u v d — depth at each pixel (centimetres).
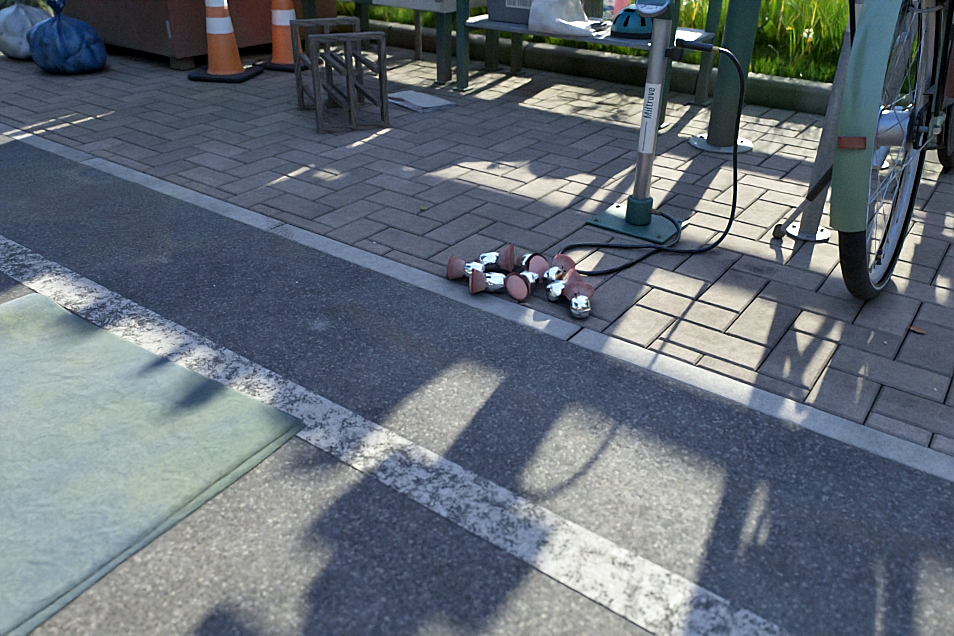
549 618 94.0
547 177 235.7
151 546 103.4
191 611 94.3
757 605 96.1
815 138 275.6
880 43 126.9
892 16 127.3
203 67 367.9
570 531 106.6
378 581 98.7
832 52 333.6
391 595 96.8
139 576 98.9
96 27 382.7
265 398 133.1
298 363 143.0
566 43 375.0
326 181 230.3
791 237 197.5
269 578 98.9
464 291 169.1
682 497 112.9
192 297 165.2
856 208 133.8
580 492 113.6
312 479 115.4
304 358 144.6
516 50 357.4
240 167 240.4
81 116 289.9
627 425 127.8
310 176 234.1
